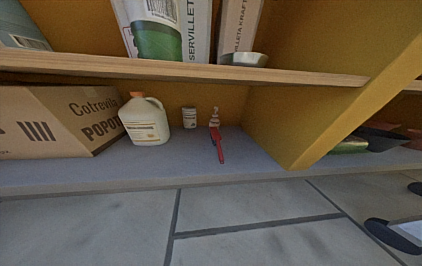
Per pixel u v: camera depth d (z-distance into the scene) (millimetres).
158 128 418
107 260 211
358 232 273
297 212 311
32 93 233
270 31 423
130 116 361
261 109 486
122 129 515
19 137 294
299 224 283
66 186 285
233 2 252
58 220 267
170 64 139
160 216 285
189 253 225
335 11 226
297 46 311
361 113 220
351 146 409
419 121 687
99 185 299
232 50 311
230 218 289
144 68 138
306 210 317
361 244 252
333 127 238
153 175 314
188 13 256
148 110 370
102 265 205
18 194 286
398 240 236
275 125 401
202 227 268
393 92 194
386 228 247
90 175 304
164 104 600
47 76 466
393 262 227
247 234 259
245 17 271
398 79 178
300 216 301
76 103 319
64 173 306
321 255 232
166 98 580
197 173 329
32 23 333
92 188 305
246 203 328
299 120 307
